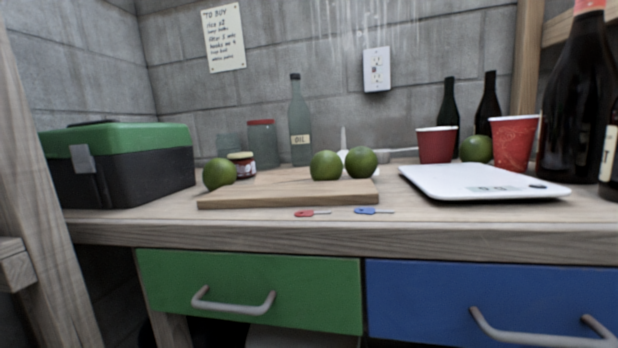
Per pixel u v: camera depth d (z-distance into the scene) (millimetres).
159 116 885
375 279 270
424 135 500
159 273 343
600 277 219
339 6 673
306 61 725
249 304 319
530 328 243
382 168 570
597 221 222
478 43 619
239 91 794
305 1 689
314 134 768
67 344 291
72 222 359
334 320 294
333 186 372
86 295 314
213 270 319
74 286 302
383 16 654
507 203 285
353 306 284
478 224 239
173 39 803
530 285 234
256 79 771
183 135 515
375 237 257
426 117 685
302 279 291
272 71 755
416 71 665
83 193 410
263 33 734
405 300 267
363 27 671
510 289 239
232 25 746
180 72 825
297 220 291
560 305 232
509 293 240
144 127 423
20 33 523
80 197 415
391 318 276
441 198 285
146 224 326
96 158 381
